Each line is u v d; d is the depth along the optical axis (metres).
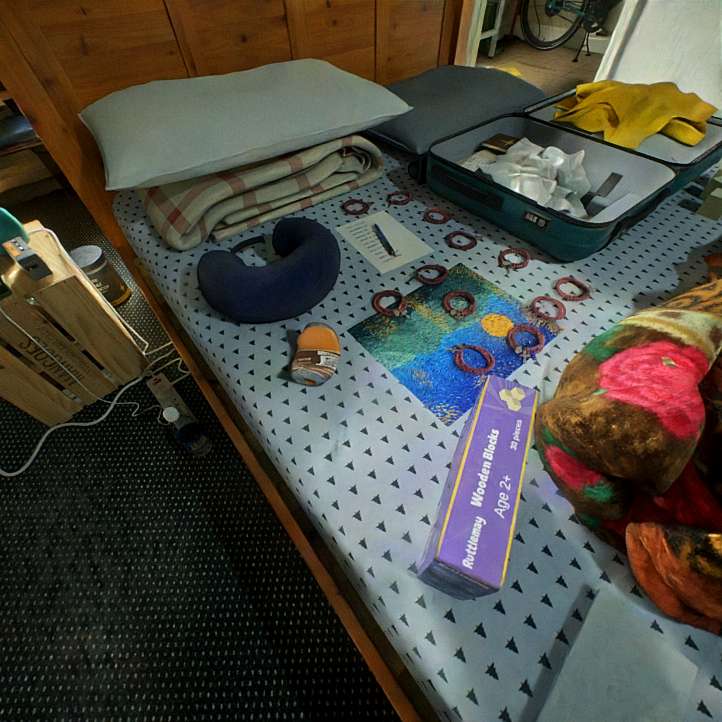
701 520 0.406
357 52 1.277
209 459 1.018
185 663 0.745
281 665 0.741
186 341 0.959
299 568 0.848
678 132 0.923
